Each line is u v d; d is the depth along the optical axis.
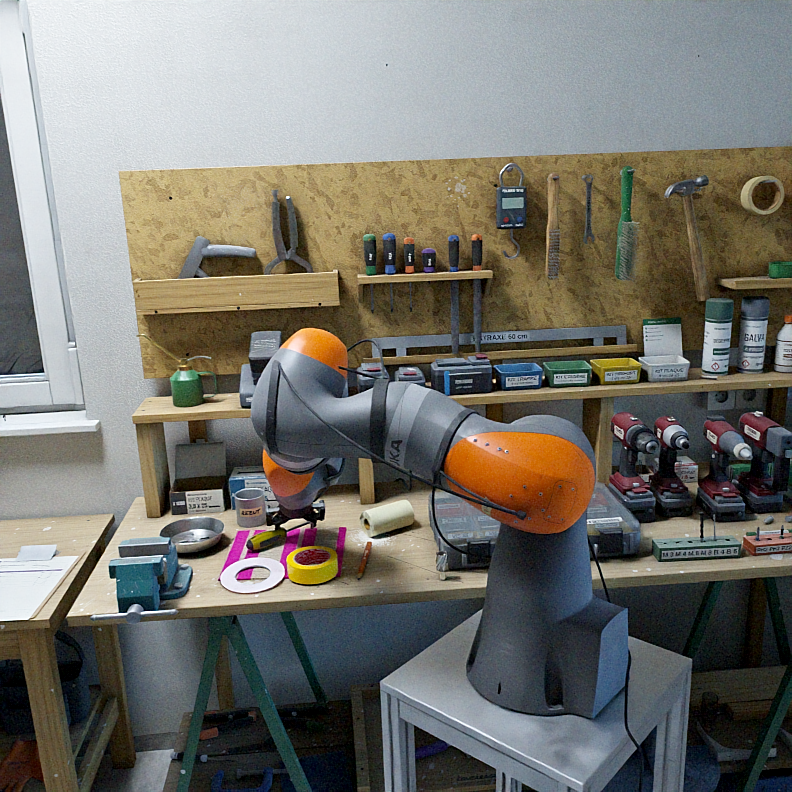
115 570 1.591
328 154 2.097
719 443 1.947
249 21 1.999
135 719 2.499
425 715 1.323
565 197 2.125
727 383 2.120
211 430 2.271
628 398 2.339
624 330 2.226
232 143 2.072
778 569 1.757
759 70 2.122
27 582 1.921
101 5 1.965
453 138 2.110
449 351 2.213
